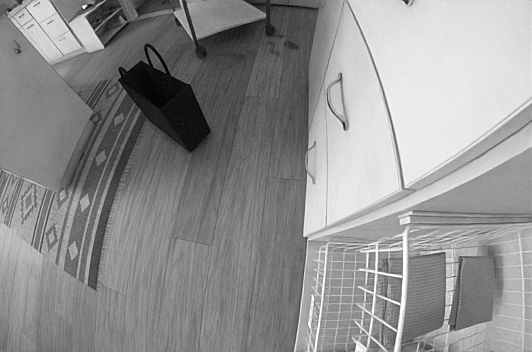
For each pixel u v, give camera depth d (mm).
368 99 239
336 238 467
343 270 605
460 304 230
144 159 921
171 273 712
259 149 935
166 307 652
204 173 889
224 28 1151
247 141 953
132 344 562
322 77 597
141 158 924
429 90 117
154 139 968
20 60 390
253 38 1327
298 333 546
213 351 585
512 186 88
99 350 519
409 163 145
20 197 811
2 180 865
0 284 533
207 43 1318
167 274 709
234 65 1189
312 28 1404
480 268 253
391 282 265
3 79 339
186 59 1242
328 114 485
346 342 522
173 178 879
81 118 872
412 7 118
